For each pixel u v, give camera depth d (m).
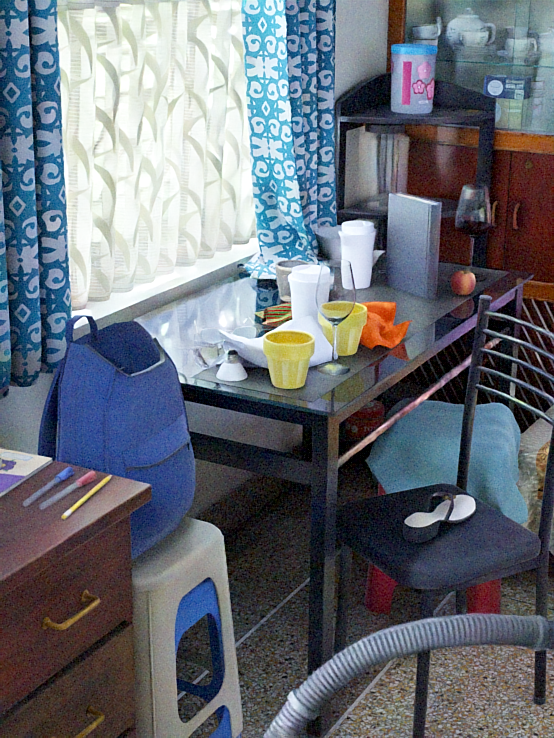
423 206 3.120
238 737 2.619
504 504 3.024
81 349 2.262
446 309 3.093
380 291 3.237
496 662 3.012
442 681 2.934
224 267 3.383
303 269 2.809
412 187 4.133
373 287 3.271
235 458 2.618
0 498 2.035
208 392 2.604
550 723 2.784
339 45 3.753
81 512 1.990
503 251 4.046
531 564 2.707
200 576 2.408
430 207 3.101
